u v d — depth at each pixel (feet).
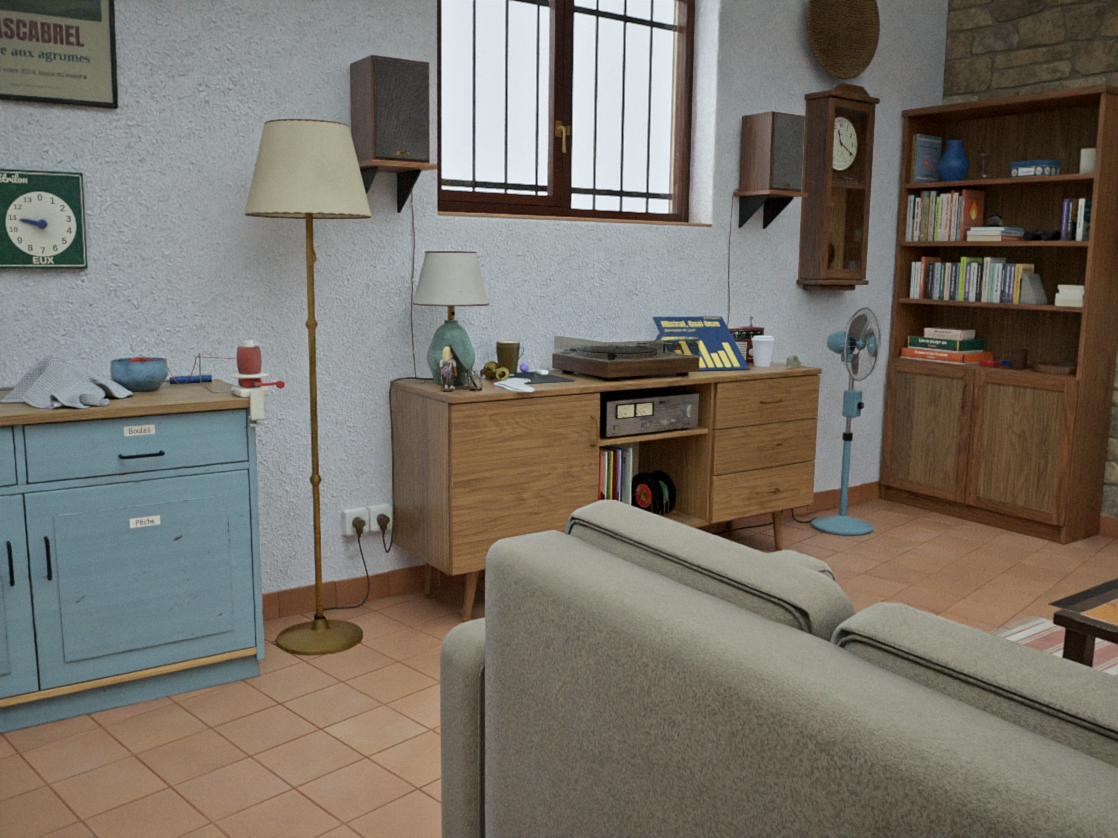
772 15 13.485
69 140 8.762
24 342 8.782
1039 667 2.946
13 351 8.740
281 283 10.073
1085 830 2.360
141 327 9.346
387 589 11.236
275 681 8.943
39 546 7.741
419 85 9.938
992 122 15.069
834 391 15.328
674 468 12.491
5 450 7.507
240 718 8.205
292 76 9.838
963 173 15.045
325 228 10.261
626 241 12.565
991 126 15.088
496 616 4.673
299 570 10.621
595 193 13.190
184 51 9.216
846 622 3.443
